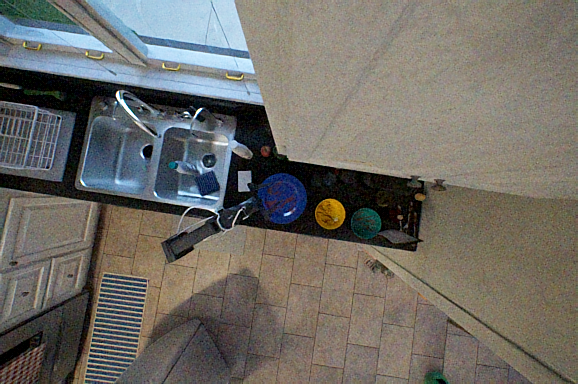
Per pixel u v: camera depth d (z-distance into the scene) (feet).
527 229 1.809
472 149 0.719
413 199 3.248
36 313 4.745
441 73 0.351
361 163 1.322
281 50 0.386
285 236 6.178
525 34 0.255
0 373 4.003
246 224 3.237
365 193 3.255
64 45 2.546
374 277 6.107
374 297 6.074
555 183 1.049
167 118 3.277
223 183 3.258
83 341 6.014
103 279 6.094
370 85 0.449
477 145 0.672
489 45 0.279
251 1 0.331
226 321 6.041
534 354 1.639
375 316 6.044
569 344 1.457
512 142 0.603
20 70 3.036
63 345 5.297
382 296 6.076
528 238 1.792
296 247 6.159
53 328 5.042
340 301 6.069
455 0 0.241
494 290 2.004
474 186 1.555
